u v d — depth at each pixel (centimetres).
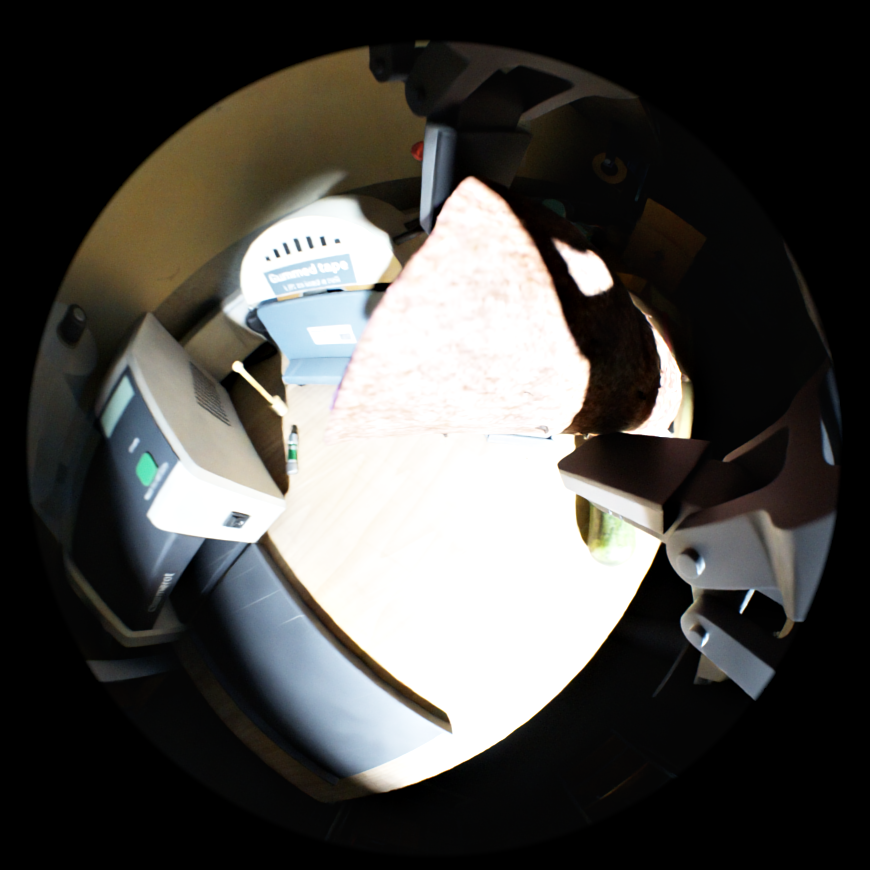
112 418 6.8
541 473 26.1
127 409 7.7
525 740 58.5
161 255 10.7
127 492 8.8
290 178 17.0
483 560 22.8
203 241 15.4
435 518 24.6
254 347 32.3
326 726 13.7
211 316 23.0
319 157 16.3
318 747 11.7
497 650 18.9
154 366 10.8
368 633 19.9
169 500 10.1
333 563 22.7
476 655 18.8
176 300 18.2
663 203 95.3
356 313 22.7
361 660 18.6
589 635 18.5
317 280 18.2
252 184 13.6
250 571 21.4
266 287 18.1
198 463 12.0
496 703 16.1
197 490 11.9
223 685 12.9
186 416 13.6
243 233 19.8
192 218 10.7
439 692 17.0
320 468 26.8
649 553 21.4
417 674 18.0
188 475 10.9
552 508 24.5
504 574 22.1
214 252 18.4
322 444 28.0
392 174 27.0
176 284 16.5
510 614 20.4
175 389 13.5
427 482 26.0
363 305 21.6
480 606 21.0
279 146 10.2
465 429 5.1
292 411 30.0
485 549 23.2
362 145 17.9
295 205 22.1
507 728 14.2
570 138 27.1
